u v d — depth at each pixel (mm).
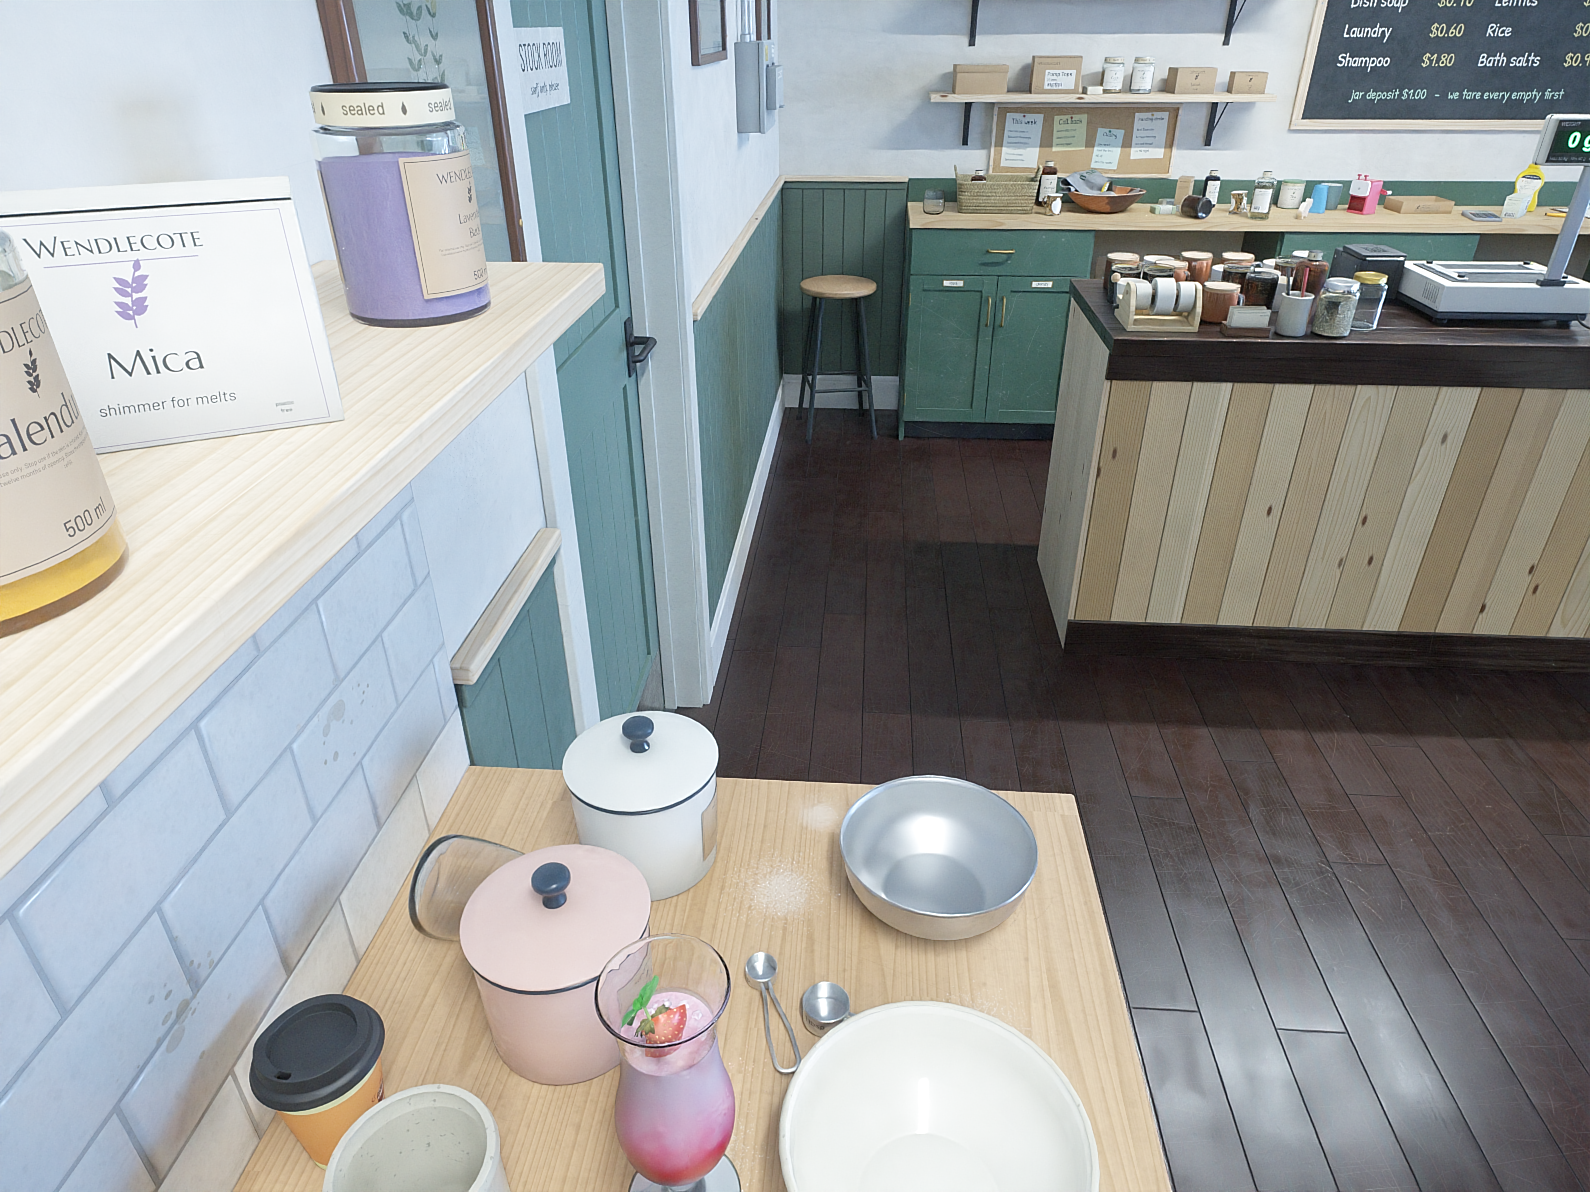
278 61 694
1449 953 1949
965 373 4173
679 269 2109
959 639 2948
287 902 724
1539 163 2304
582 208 1791
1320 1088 1704
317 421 443
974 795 931
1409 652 2789
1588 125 2250
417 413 456
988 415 4248
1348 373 2424
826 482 3959
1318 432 2516
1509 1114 1662
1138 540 2701
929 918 800
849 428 4485
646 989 553
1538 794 2348
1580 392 2418
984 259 3934
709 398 2546
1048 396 4194
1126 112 4023
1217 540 2683
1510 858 2169
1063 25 3900
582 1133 709
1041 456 4186
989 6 3887
